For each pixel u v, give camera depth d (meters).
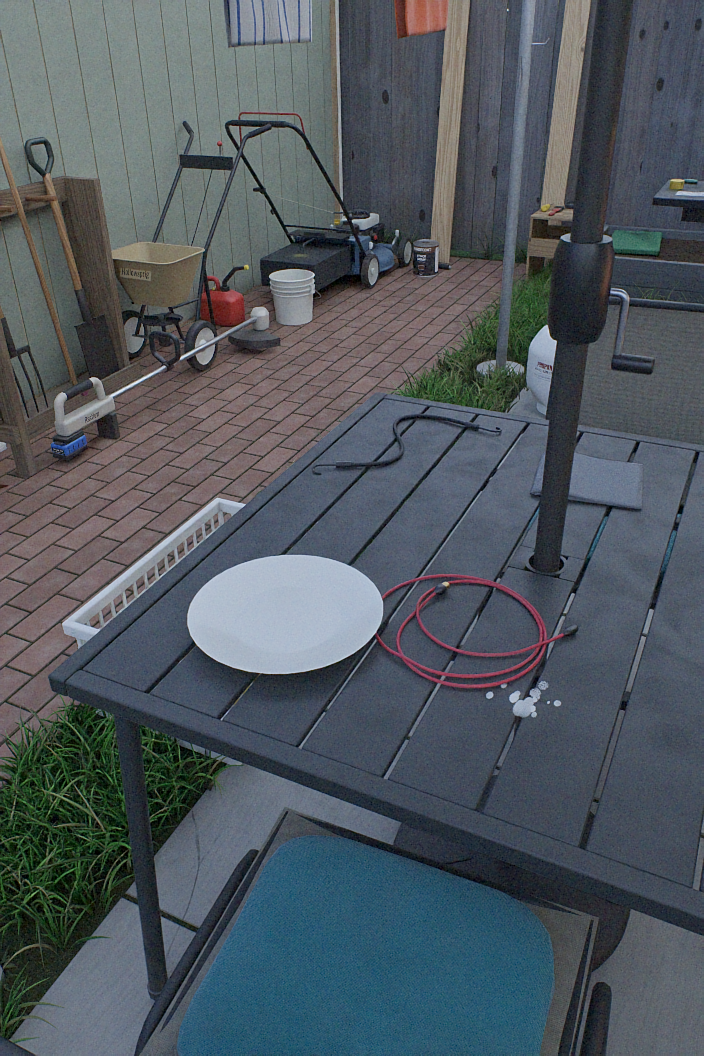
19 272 3.446
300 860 1.082
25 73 3.267
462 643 2.201
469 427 1.636
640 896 0.772
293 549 1.282
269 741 0.943
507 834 0.829
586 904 1.506
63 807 1.774
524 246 5.471
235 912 1.086
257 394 3.678
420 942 0.984
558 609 1.139
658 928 1.509
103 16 3.565
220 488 2.954
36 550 2.633
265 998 0.940
